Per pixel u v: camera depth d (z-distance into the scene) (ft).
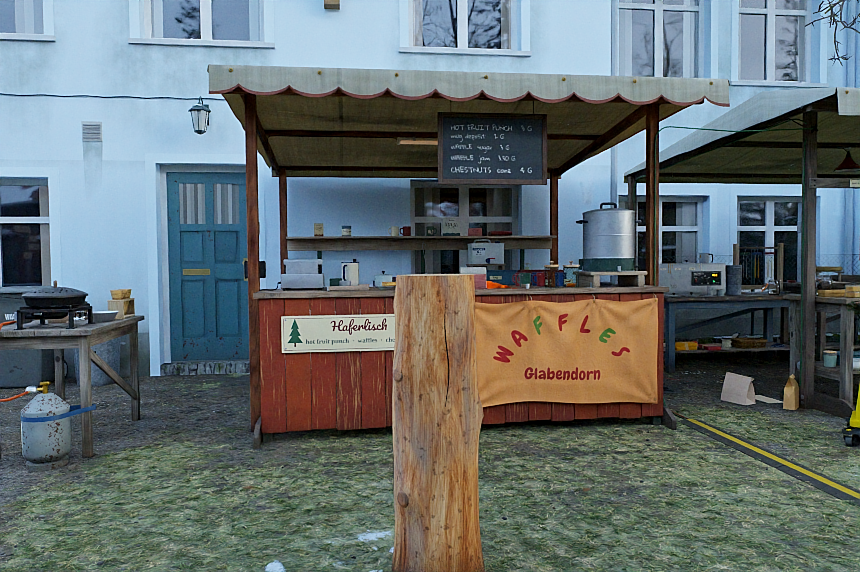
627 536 8.163
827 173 22.391
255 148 13.147
